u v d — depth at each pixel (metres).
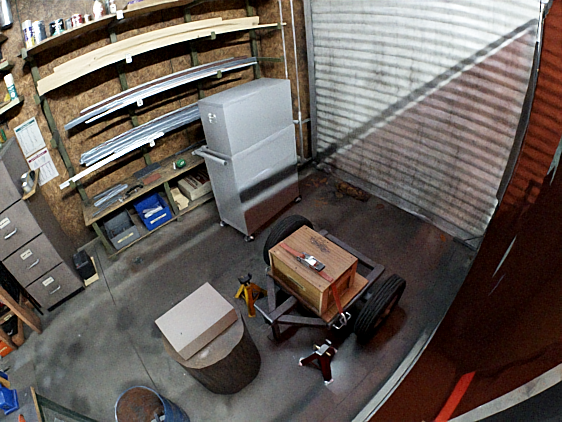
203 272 1.931
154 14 1.772
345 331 1.485
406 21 1.414
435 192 1.953
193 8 1.967
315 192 2.561
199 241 2.186
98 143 1.998
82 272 1.830
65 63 1.372
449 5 1.124
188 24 1.891
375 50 1.727
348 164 2.557
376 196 2.437
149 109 2.202
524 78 1.004
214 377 1.044
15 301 1.293
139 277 1.920
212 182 1.996
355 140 2.358
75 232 2.137
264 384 1.277
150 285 1.856
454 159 1.698
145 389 0.991
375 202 2.372
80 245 2.220
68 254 1.822
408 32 1.454
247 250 2.069
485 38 1.072
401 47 1.568
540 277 0.284
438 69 1.453
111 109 1.595
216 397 1.222
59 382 1.171
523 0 0.731
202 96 2.437
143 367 1.350
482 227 1.715
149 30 1.826
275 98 1.740
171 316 1.049
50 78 1.340
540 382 0.870
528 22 0.794
